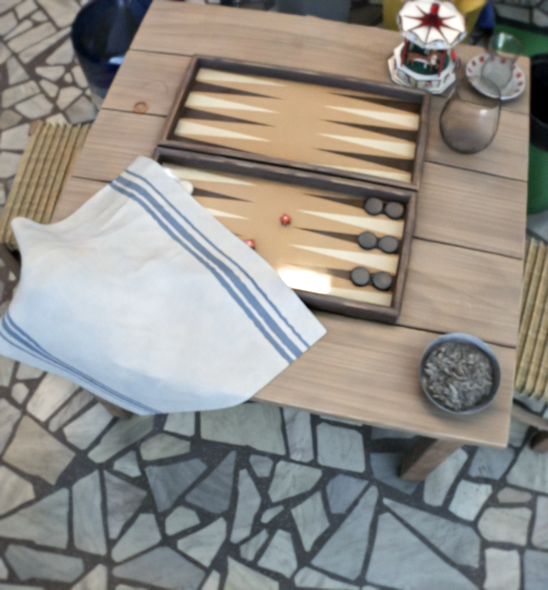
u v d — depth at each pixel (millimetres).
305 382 871
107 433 1347
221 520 1270
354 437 1337
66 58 1805
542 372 1081
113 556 1239
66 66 1792
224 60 1078
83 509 1279
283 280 896
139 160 1010
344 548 1242
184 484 1301
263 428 1349
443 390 841
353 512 1272
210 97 1072
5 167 1644
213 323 904
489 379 849
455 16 1007
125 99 1083
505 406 850
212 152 997
